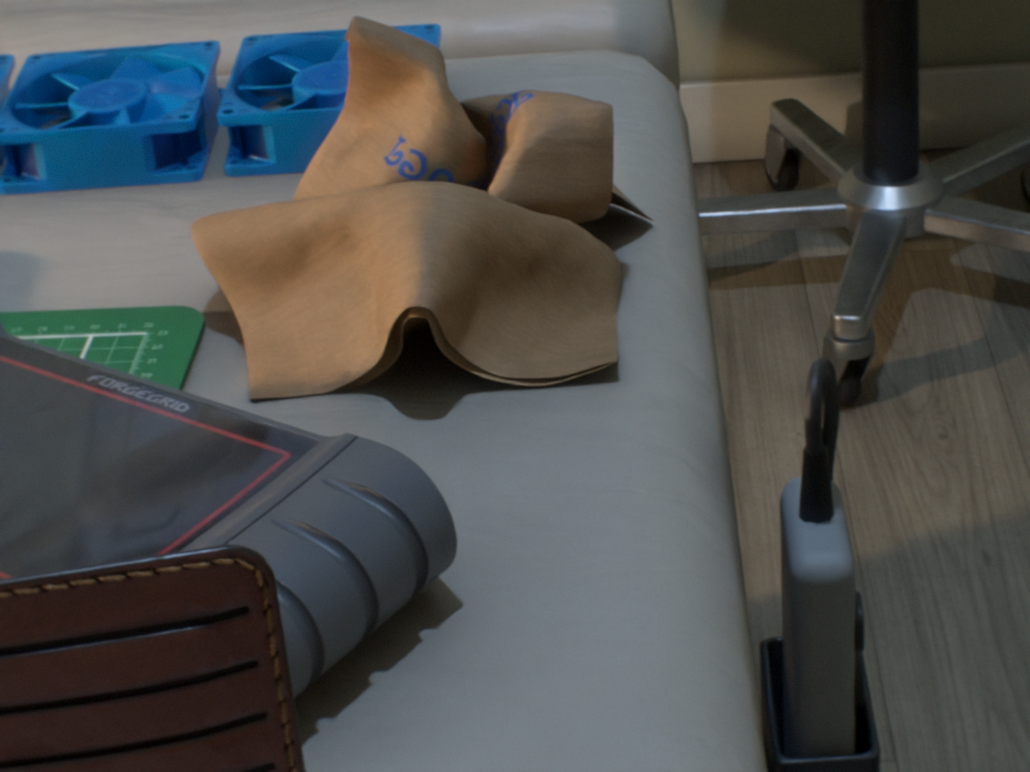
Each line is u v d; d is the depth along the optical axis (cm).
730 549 75.5
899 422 207.6
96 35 113.5
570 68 104.8
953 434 205.2
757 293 229.6
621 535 73.2
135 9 115.4
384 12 112.9
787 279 231.6
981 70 249.7
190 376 83.7
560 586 71.2
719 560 74.1
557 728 65.3
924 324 222.1
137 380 75.4
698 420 80.9
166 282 90.1
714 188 249.9
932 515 194.8
